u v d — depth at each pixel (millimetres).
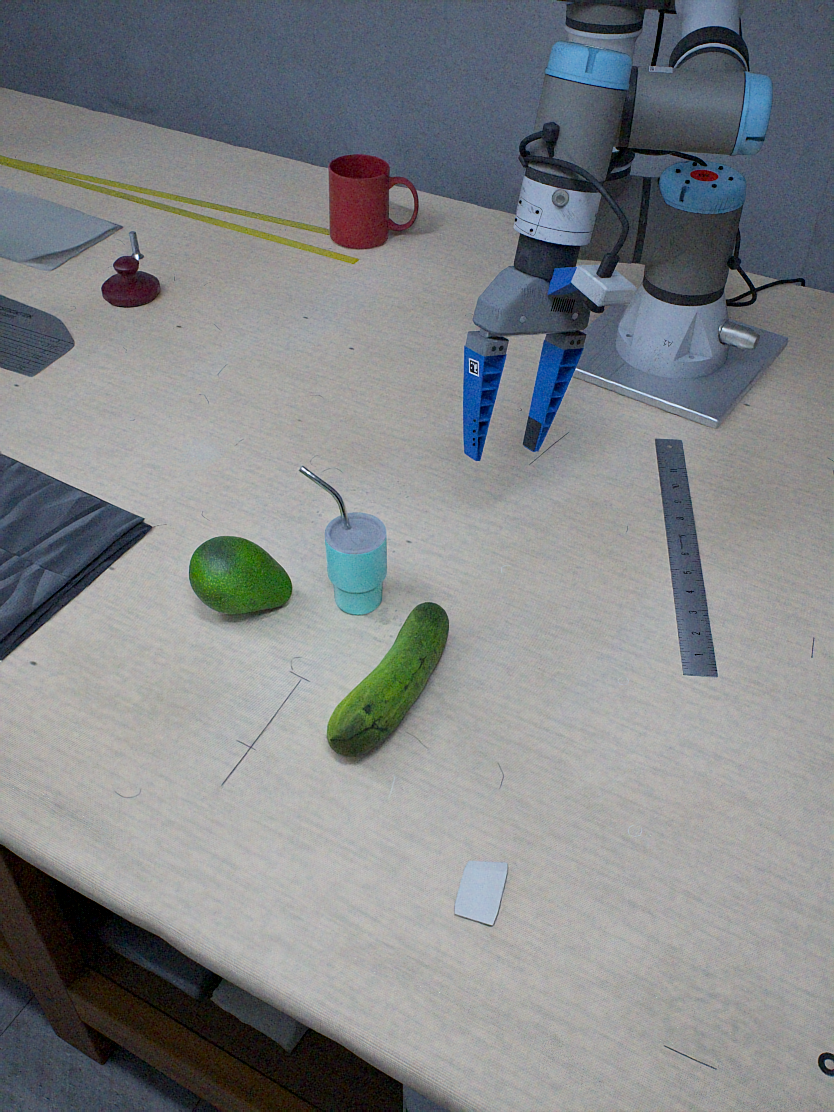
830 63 1526
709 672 890
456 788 805
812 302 1345
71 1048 1523
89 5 2116
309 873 752
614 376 1196
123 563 984
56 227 1480
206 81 2086
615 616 939
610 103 786
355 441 1124
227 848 766
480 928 722
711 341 1177
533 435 960
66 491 1047
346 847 767
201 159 1656
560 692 874
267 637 917
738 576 978
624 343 1211
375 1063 677
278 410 1164
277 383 1203
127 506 1043
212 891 741
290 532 1017
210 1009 1324
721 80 849
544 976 698
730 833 778
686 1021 677
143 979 1351
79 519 1013
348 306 1329
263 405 1171
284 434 1132
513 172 1876
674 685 881
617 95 787
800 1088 648
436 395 1188
